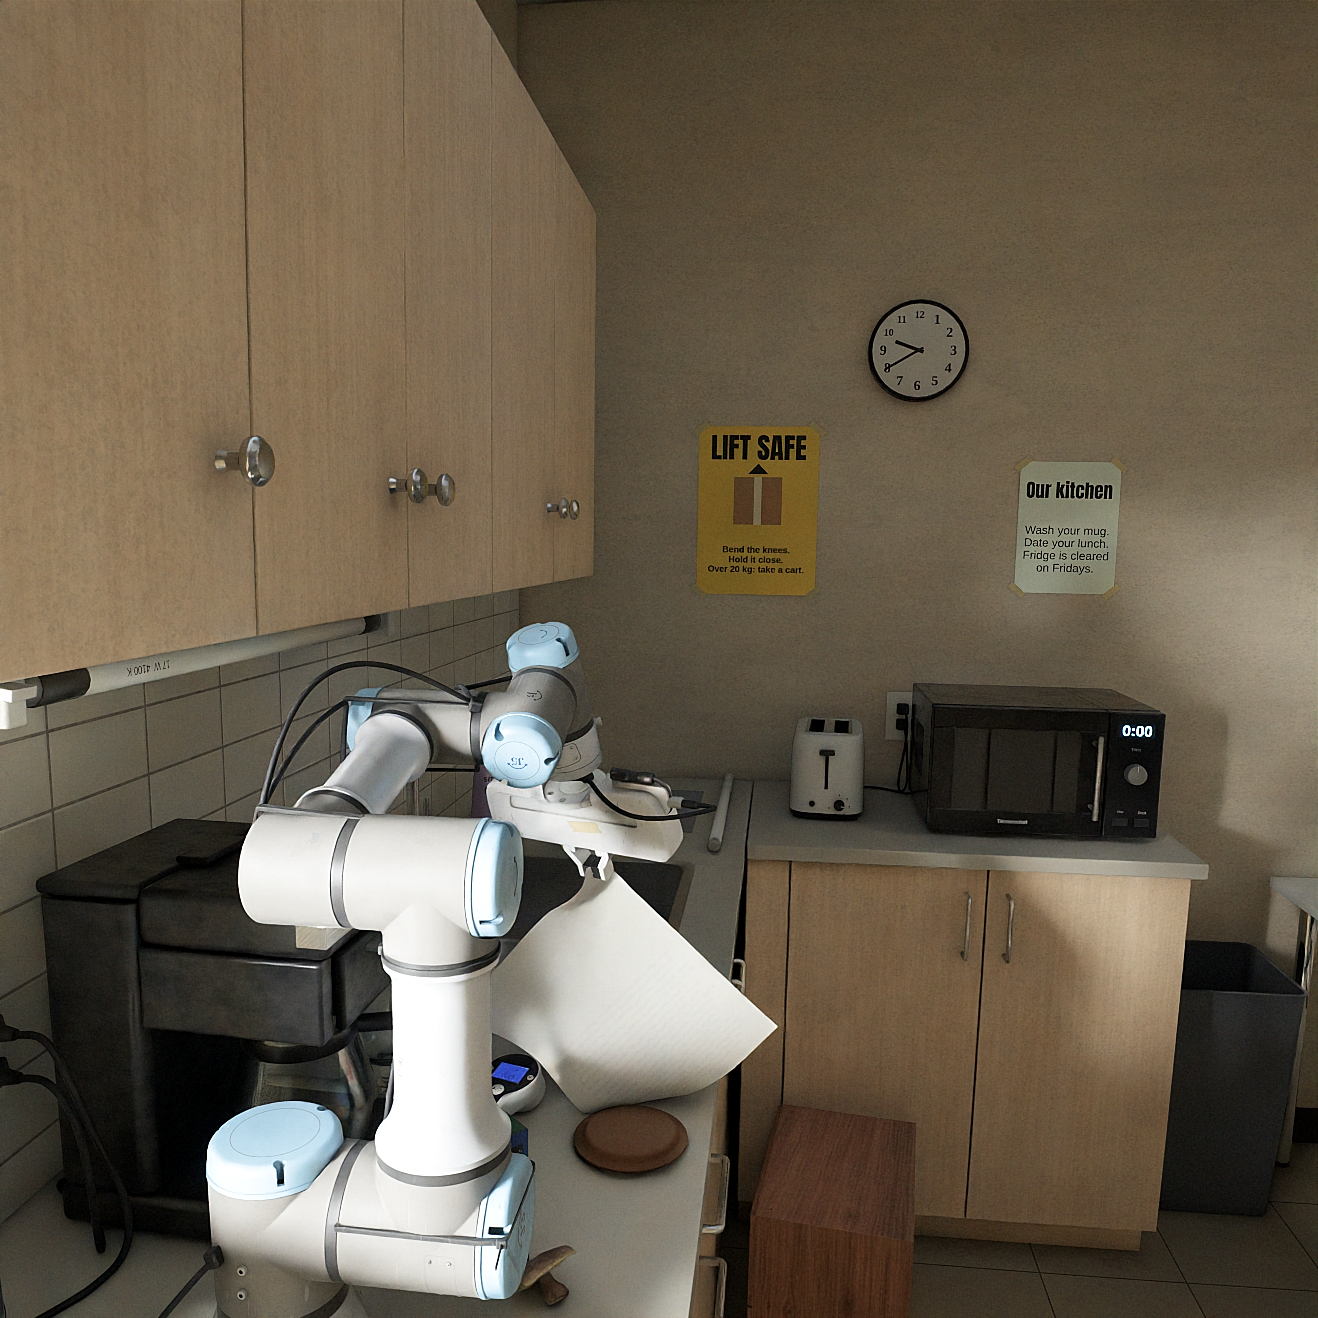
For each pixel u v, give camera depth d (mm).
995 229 2407
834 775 2239
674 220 2490
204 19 623
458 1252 639
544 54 2476
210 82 633
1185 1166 2298
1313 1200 2357
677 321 2520
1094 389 2427
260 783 1332
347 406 857
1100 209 2374
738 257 2484
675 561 2595
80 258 522
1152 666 2491
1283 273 2345
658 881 1943
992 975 2073
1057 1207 2119
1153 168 2349
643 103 2464
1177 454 2423
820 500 2534
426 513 1058
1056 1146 2103
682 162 2471
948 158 2399
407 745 799
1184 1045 2253
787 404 2514
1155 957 2030
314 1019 816
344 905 630
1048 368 2433
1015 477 2473
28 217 484
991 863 2020
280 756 1385
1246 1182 2287
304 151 762
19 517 487
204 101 628
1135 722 2069
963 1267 2139
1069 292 2406
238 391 683
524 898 1975
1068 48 2338
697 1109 1098
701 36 2429
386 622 1213
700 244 2490
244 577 699
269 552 733
